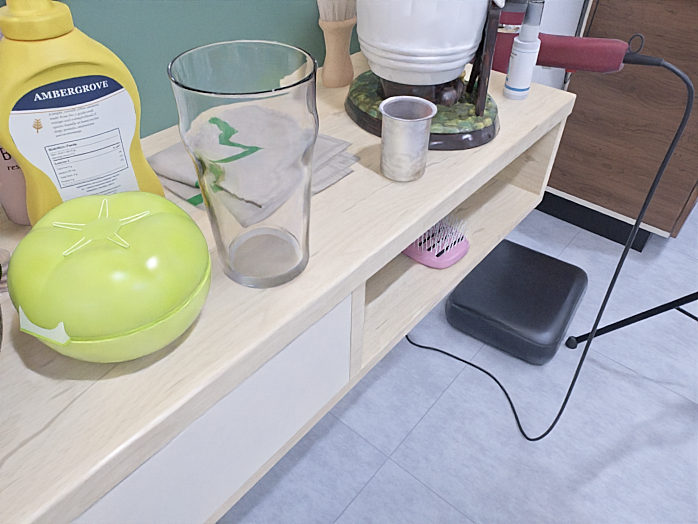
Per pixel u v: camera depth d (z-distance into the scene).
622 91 1.512
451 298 1.418
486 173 0.538
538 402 1.283
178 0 0.521
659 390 1.318
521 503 1.093
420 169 0.497
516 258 1.531
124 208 0.320
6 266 0.367
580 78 1.569
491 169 0.545
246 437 0.392
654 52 1.414
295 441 0.467
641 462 1.170
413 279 0.614
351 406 1.261
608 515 1.079
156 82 0.541
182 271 0.301
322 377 0.449
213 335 0.350
